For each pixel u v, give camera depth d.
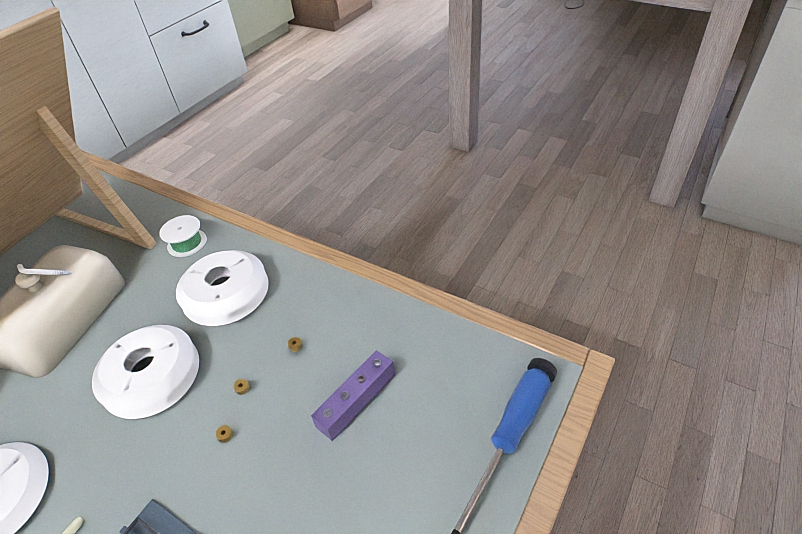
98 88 1.934
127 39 1.967
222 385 0.508
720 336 1.375
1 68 0.465
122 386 0.477
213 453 0.459
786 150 1.421
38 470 0.445
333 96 2.431
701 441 1.180
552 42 2.693
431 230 1.740
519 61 2.562
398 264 1.640
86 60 1.860
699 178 1.842
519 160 1.983
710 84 1.428
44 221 0.693
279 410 0.485
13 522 0.415
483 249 1.662
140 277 0.621
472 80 1.840
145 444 0.469
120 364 0.494
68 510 0.430
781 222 1.561
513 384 0.489
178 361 0.495
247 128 2.282
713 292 1.480
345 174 1.992
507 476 0.429
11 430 0.487
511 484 0.424
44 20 0.473
